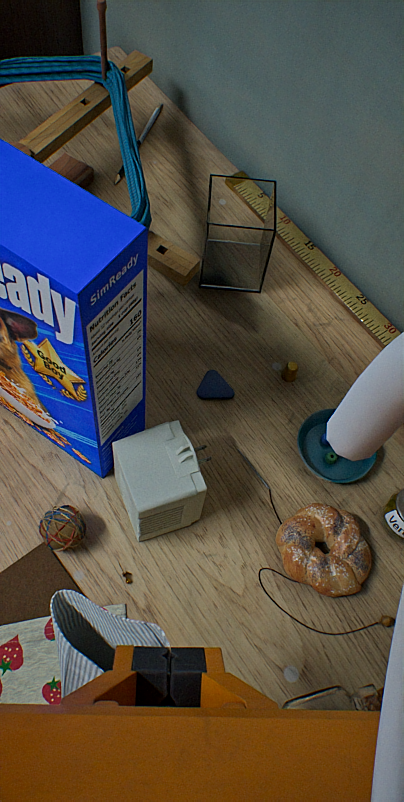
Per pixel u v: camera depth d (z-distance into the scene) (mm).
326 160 761
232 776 121
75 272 424
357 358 783
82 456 671
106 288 444
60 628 232
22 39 1050
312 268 831
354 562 639
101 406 562
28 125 926
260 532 672
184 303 801
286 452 717
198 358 765
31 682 584
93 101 819
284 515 682
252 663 611
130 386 598
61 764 122
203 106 912
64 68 815
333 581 629
